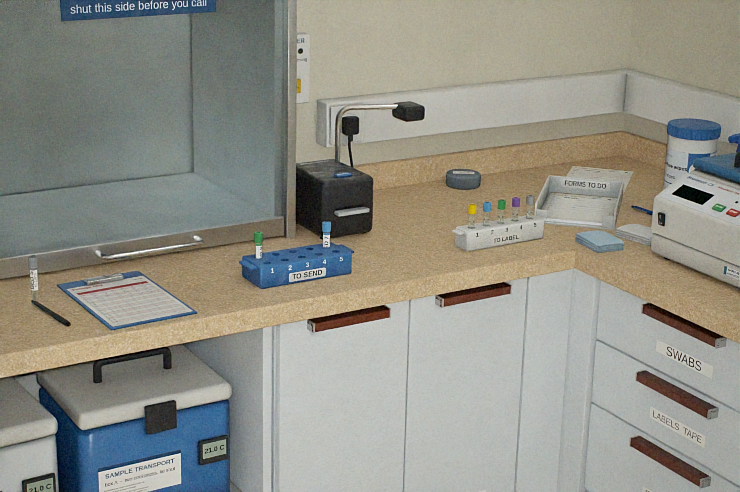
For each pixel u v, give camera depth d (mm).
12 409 2434
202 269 2586
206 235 2684
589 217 2938
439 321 2657
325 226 2583
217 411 2564
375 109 2862
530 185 3206
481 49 3210
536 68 3311
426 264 2645
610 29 3397
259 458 2567
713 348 2497
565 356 2859
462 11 3152
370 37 3044
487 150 3275
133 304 2389
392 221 2907
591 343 2792
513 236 2773
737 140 2850
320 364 2538
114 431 2462
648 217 2981
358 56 3041
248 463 2615
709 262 2582
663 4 3322
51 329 2281
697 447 2571
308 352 2517
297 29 2943
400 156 3175
